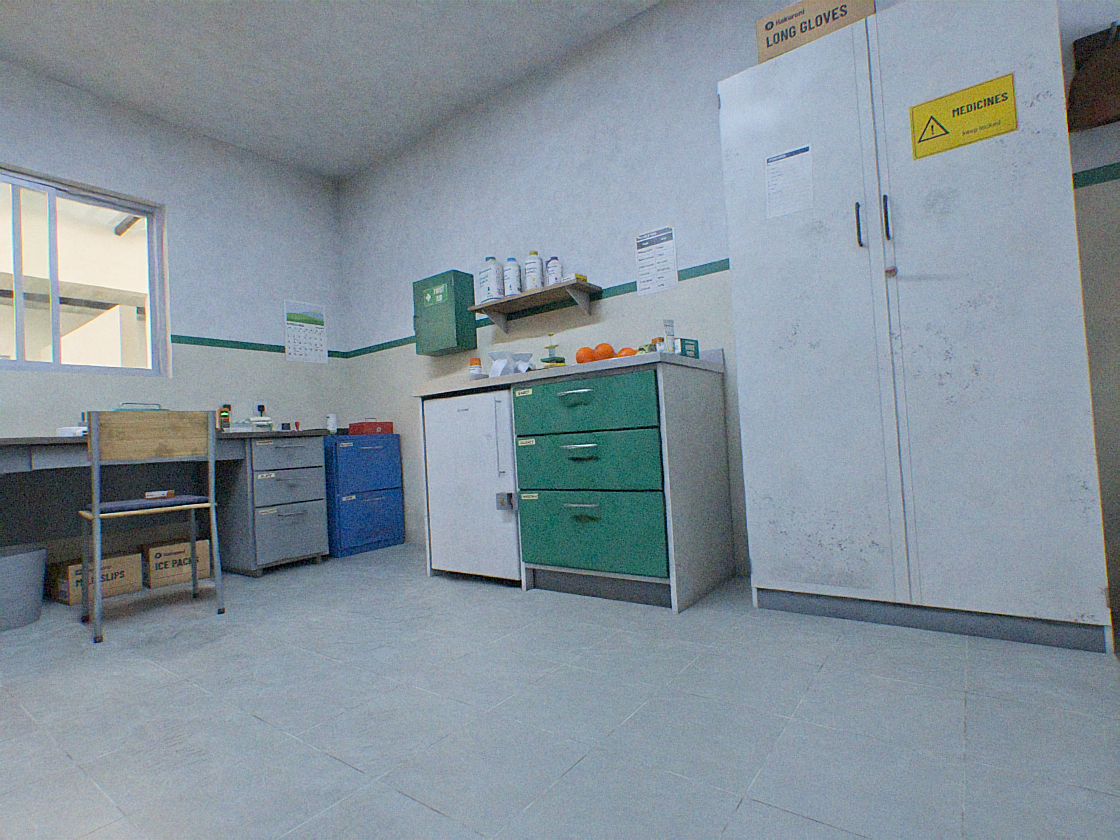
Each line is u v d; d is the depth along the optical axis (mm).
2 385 2597
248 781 1062
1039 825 829
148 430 2102
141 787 1063
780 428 1844
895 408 1648
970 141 1535
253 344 3525
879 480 1675
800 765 1010
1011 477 1491
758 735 1117
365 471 3413
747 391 1908
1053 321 1437
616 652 1589
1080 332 1407
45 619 2297
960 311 1553
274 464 2914
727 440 2375
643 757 1064
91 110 2935
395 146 3630
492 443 2388
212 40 2619
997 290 1504
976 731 1085
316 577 2780
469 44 2745
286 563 3187
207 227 3353
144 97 2998
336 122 3328
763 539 1881
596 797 954
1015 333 1483
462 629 1865
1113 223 1667
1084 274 1706
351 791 1012
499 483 2366
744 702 1255
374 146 3615
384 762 1099
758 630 1695
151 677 1607
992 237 1509
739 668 1434
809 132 1781
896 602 1663
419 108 3239
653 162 2569
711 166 2405
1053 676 1291
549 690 1373
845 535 1732
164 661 1730
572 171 2840
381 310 3798
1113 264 1668
